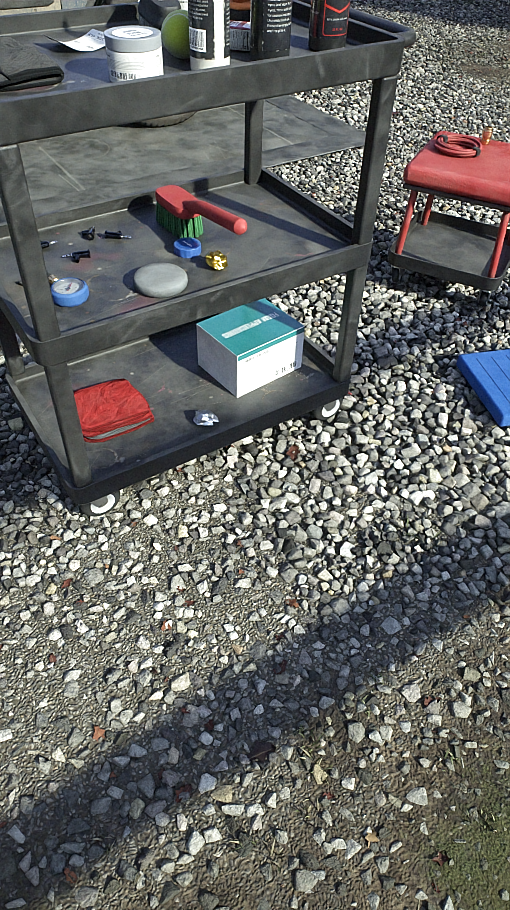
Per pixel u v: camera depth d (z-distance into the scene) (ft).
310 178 9.189
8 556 4.506
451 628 4.165
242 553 4.580
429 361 6.188
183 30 3.304
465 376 5.951
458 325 6.661
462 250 7.095
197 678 3.900
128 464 4.513
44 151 9.542
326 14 3.483
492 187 5.924
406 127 10.709
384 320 6.771
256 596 4.323
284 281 4.062
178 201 4.357
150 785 3.462
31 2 8.363
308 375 5.261
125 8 3.930
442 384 5.939
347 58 3.347
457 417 5.629
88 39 3.652
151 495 4.940
